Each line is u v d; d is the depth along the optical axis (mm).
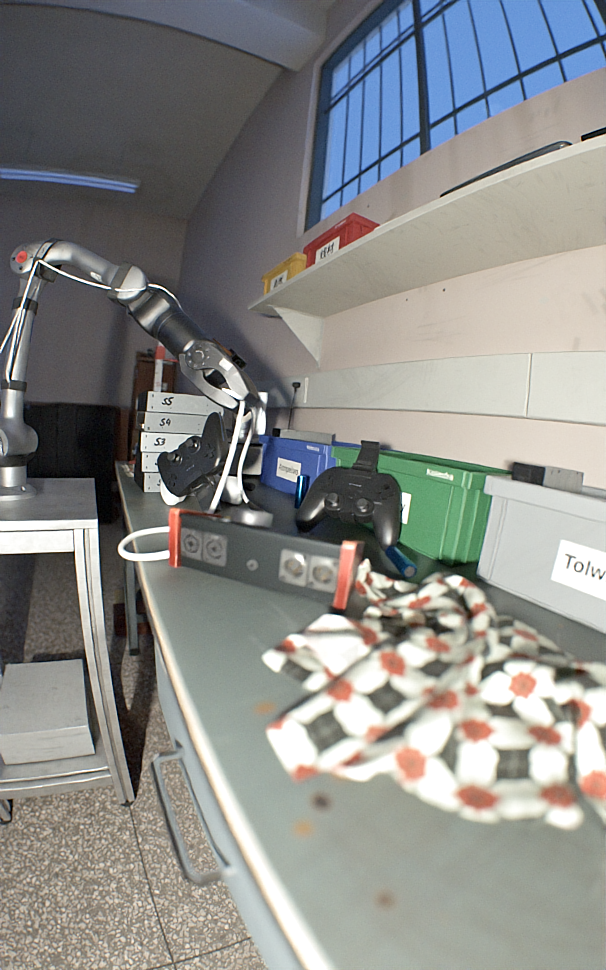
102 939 332
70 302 3340
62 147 2130
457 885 85
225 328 2196
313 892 88
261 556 344
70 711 665
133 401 3567
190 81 1608
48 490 677
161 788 230
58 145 2092
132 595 1261
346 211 1071
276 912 83
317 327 1221
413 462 504
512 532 375
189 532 364
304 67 1273
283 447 877
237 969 326
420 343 840
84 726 635
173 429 741
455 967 54
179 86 1648
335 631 280
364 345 1032
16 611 1377
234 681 213
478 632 234
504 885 81
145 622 1422
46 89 1434
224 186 2425
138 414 797
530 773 129
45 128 1841
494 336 656
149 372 3410
